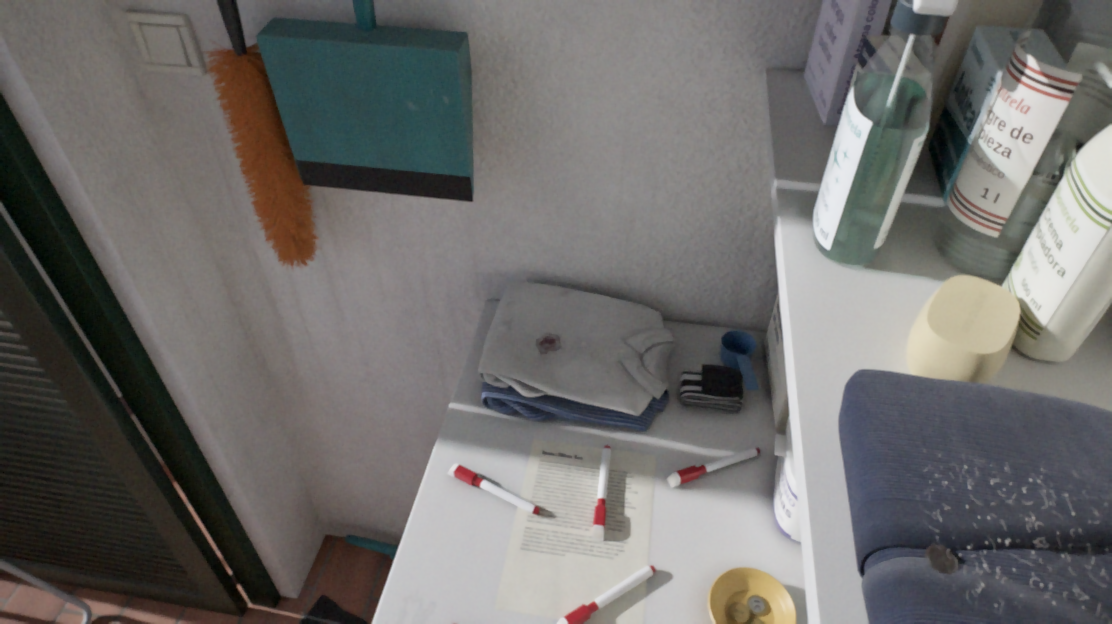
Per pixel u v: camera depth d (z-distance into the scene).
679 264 1.103
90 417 1.221
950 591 0.350
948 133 0.689
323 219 1.157
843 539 0.425
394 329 1.306
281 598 1.756
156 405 1.228
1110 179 0.447
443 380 1.381
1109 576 0.369
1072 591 0.354
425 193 0.992
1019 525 0.378
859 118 0.532
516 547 0.884
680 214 1.041
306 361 1.409
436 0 0.889
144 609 1.737
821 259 0.612
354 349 1.362
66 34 0.909
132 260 1.066
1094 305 0.486
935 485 0.392
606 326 1.083
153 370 1.201
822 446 0.473
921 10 0.469
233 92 0.925
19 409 1.248
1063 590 0.353
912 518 0.379
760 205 1.010
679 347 1.129
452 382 1.381
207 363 1.279
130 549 1.566
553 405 1.010
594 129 0.972
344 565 1.817
